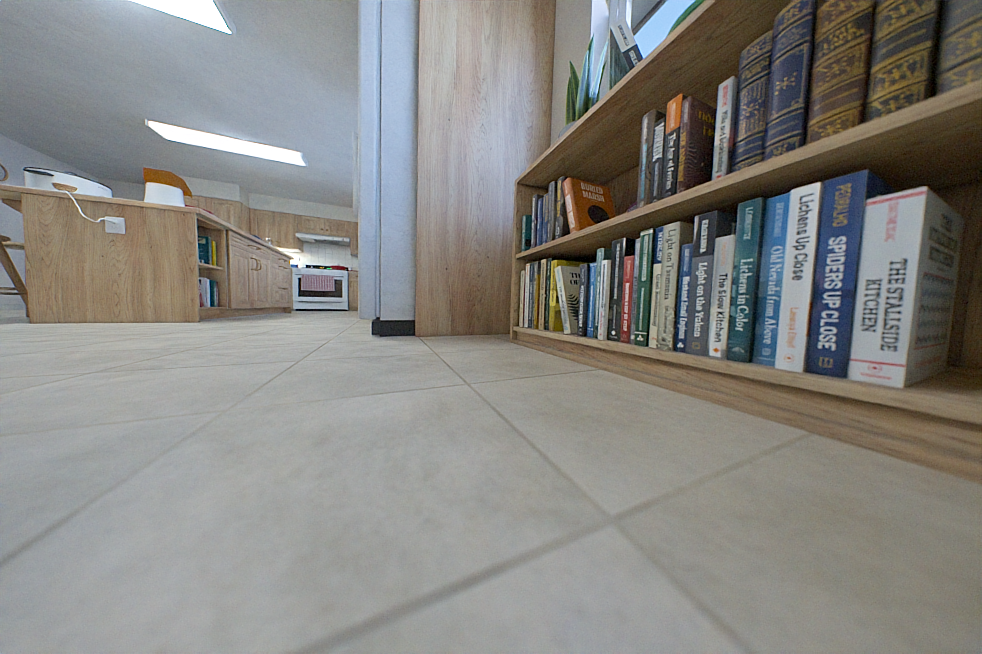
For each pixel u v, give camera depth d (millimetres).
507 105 1167
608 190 754
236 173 3487
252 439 251
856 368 274
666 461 226
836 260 285
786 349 318
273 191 4033
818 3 306
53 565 129
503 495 182
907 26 245
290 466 211
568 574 129
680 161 434
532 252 825
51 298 1372
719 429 289
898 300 252
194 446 237
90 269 1420
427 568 131
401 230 1047
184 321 1582
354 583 123
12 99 2254
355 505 171
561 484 195
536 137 1236
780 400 320
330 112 2343
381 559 135
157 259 1519
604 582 126
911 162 296
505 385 436
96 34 1688
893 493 191
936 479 208
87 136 2749
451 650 100
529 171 841
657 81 500
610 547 144
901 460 234
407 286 1070
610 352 560
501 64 1144
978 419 206
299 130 2595
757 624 110
